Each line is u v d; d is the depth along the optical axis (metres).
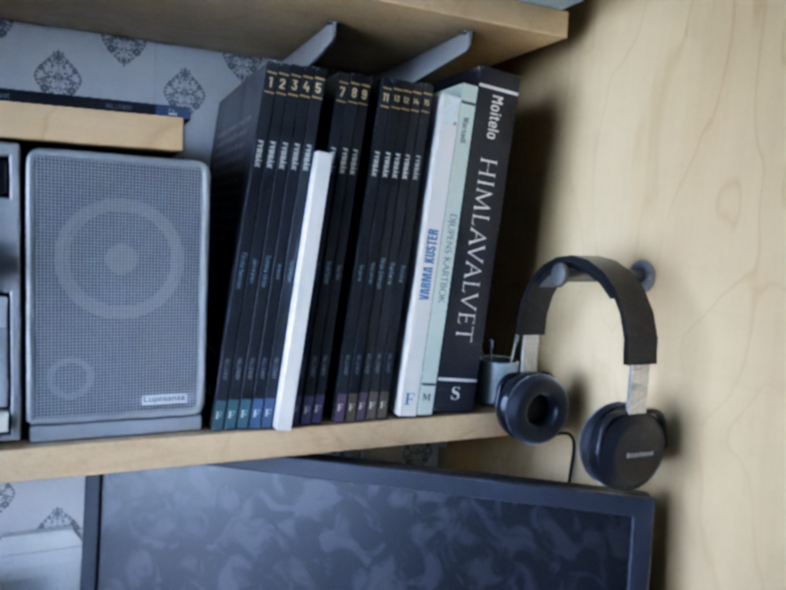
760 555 0.503
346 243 0.589
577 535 0.559
